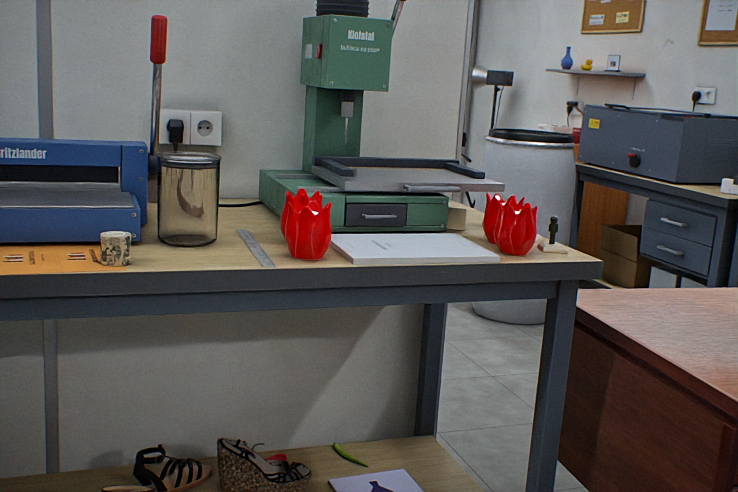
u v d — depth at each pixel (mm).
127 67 1933
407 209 1753
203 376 2167
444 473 2134
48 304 1329
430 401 2333
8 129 1876
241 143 2064
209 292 1416
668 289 2114
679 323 1815
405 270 1493
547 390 1703
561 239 4064
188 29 1961
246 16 2000
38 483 1956
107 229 1482
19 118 1878
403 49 2155
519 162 3944
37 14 1842
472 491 2052
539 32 5942
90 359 2056
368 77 1835
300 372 2261
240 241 1599
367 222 1724
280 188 1821
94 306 1355
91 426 2095
